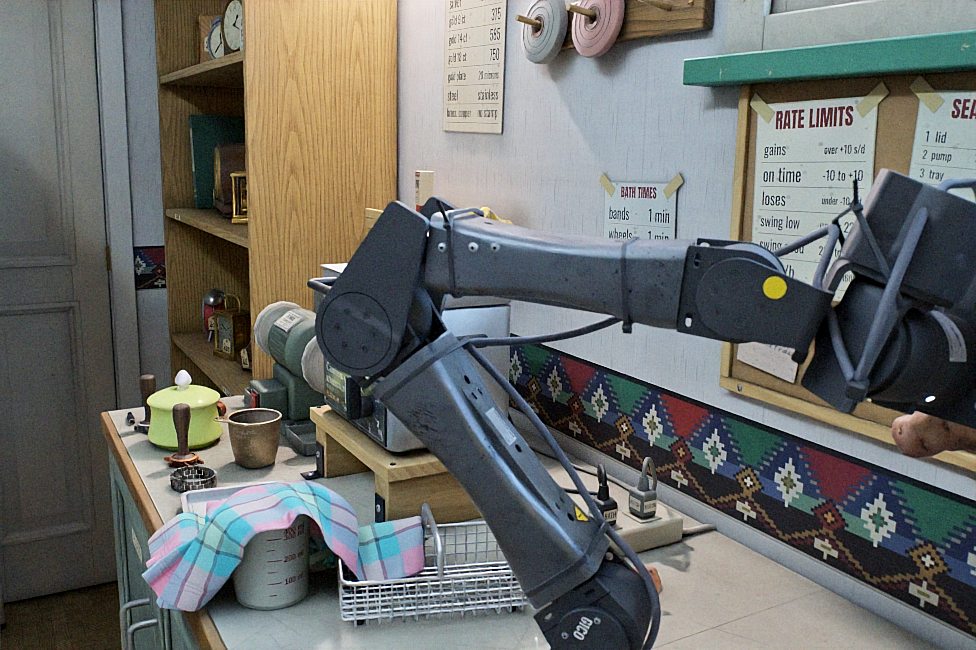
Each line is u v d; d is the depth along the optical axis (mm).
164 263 2598
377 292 595
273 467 1251
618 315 556
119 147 2468
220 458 1281
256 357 1708
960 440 637
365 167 1752
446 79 1583
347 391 1044
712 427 1072
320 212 1722
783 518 985
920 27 784
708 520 1090
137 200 2529
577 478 645
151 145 2522
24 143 2363
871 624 861
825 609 889
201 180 2387
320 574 942
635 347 1187
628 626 589
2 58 2302
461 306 1037
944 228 486
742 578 952
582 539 606
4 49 2300
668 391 1136
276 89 1637
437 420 604
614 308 554
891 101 817
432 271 588
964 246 487
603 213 1225
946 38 729
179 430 1236
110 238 2499
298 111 1665
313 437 1372
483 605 850
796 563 973
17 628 2422
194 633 872
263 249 1678
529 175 1379
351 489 1178
